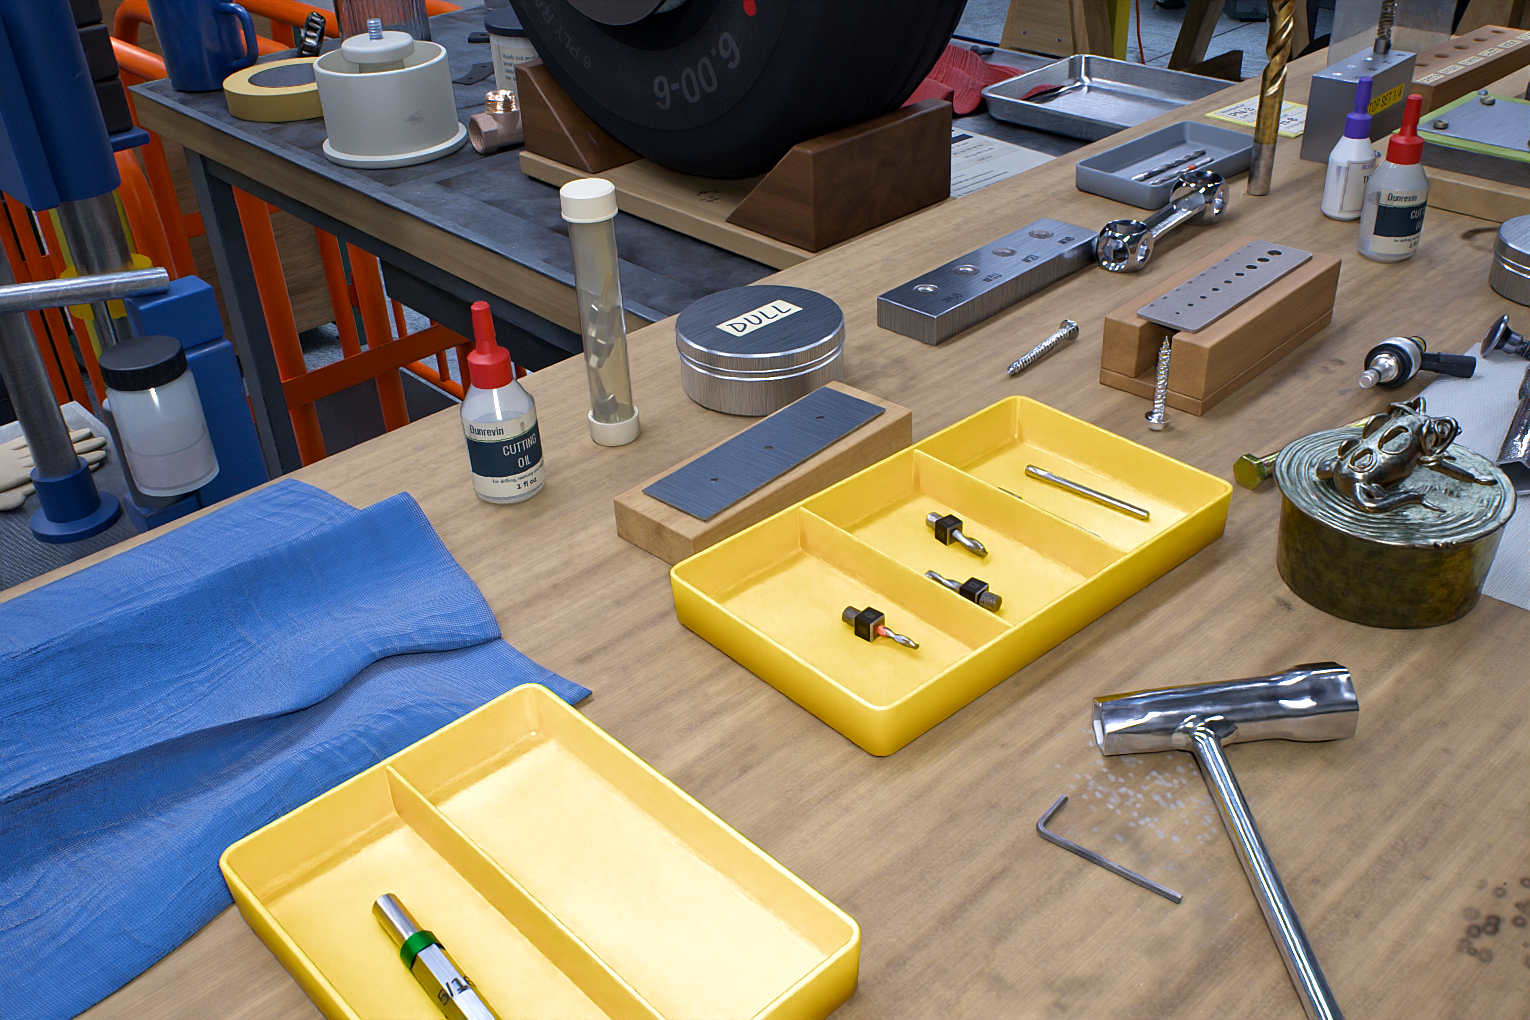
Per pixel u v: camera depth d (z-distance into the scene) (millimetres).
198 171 1506
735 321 662
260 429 1687
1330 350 682
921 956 390
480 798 446
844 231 976
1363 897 400
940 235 825
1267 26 4505
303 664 486
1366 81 780
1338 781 439
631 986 383
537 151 1162
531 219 1103
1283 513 518
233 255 1590
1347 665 485
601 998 374
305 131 1321
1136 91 1296
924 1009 375
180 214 2344
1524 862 408
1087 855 416
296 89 1346
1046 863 416
